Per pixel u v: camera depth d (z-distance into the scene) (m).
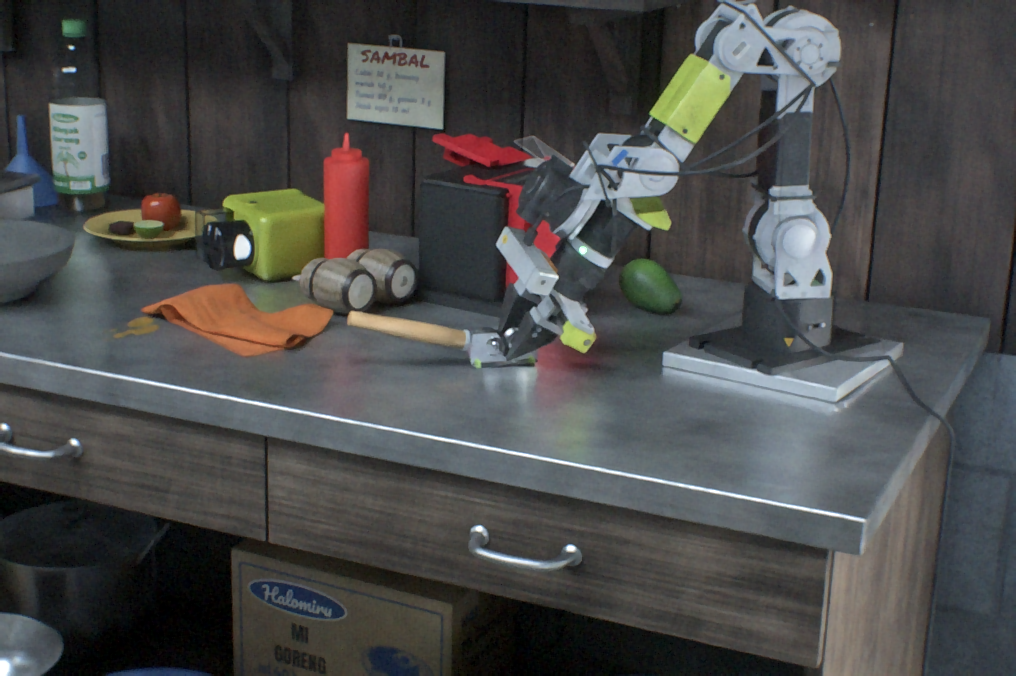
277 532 1.681
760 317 1.778
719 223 2.125
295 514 1.665
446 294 1.981
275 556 2.278
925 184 2.001
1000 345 2.021
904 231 2.027
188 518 1.726
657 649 2.330
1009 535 2.072
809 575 1.446
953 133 1.971
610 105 2.118
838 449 1.557
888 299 2.058
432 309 1.968
